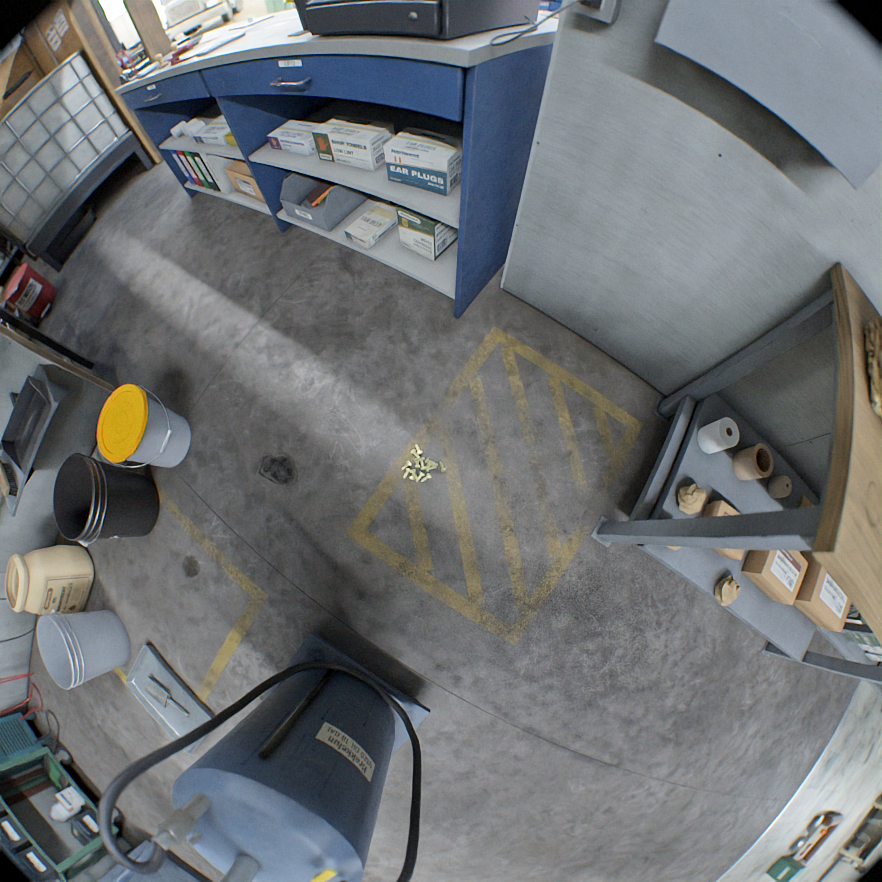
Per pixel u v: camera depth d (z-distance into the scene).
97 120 0.886
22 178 0.642
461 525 1.115
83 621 0.803
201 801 0.293
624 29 0.271
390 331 1.254
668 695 0.975
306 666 0.784
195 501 1.120
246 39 0.444
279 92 0.555
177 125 0.972
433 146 0.732
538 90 0.567
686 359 0.977
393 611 1.057
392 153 0.753
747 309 0.664
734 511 0.806
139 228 1.453
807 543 0.330
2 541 0.703
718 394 0.989
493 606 1.062
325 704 0.687
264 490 1.132
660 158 0.503
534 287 1.172
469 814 0.880
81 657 0.692
